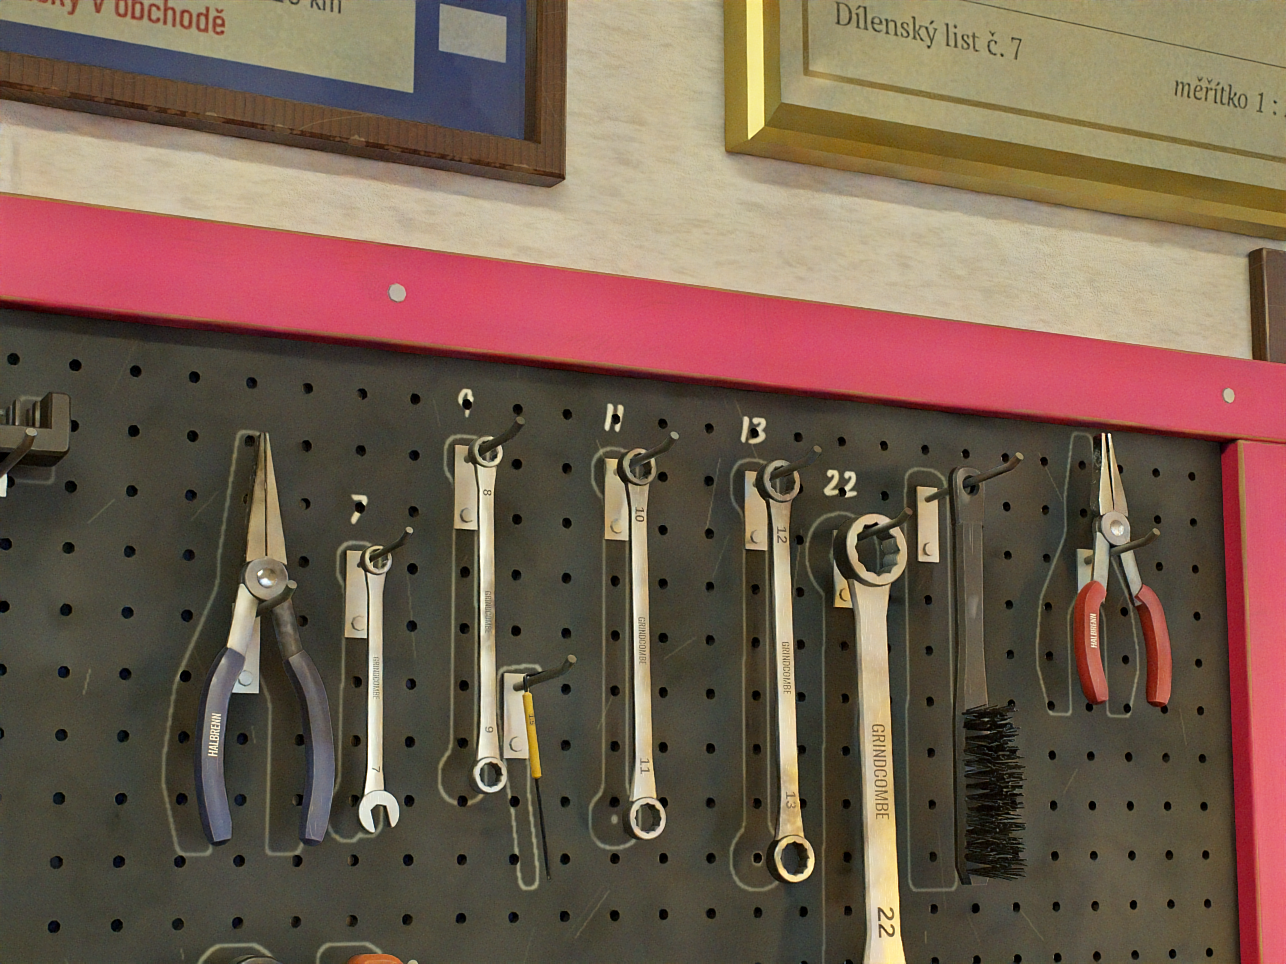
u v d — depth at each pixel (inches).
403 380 39.36
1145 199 48.20
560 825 39.71
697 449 42.10
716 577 41.93
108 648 36.23
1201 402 47.66
